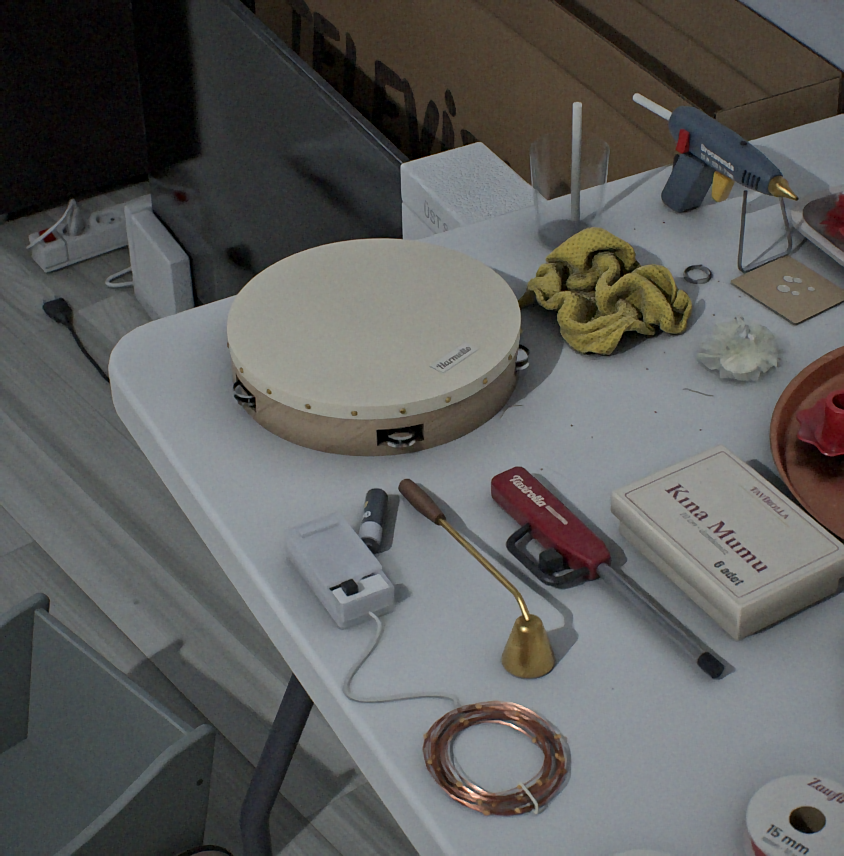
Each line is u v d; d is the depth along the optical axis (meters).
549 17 1.942
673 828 1.085
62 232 2.898
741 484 1.262
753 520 1.235
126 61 2.914
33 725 2.017
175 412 1.390
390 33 2.310
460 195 1.794
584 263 1.473
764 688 1.167
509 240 1.552
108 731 1.919
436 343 1.373
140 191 3.062
